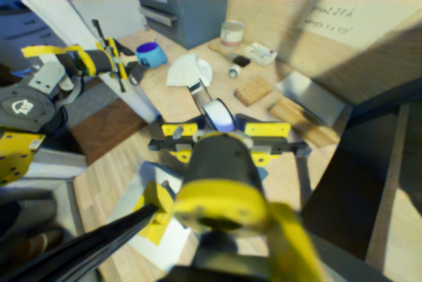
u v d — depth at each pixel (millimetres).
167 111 301
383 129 275
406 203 119
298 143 94
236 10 393
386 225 111
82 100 1556
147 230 454
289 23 299
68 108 1500
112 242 227
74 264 149
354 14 194
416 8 158
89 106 1487
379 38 189
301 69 355
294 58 351
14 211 681
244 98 283
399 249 101
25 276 119
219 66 385
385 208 121
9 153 132
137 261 741
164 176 598
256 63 389
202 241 54
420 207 117
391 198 124
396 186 128
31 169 671
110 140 1220
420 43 168
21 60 1182
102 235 228
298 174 215
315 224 248
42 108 142
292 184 207
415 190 125
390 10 169
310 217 257
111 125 1321
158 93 335
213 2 352
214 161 56
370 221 238
